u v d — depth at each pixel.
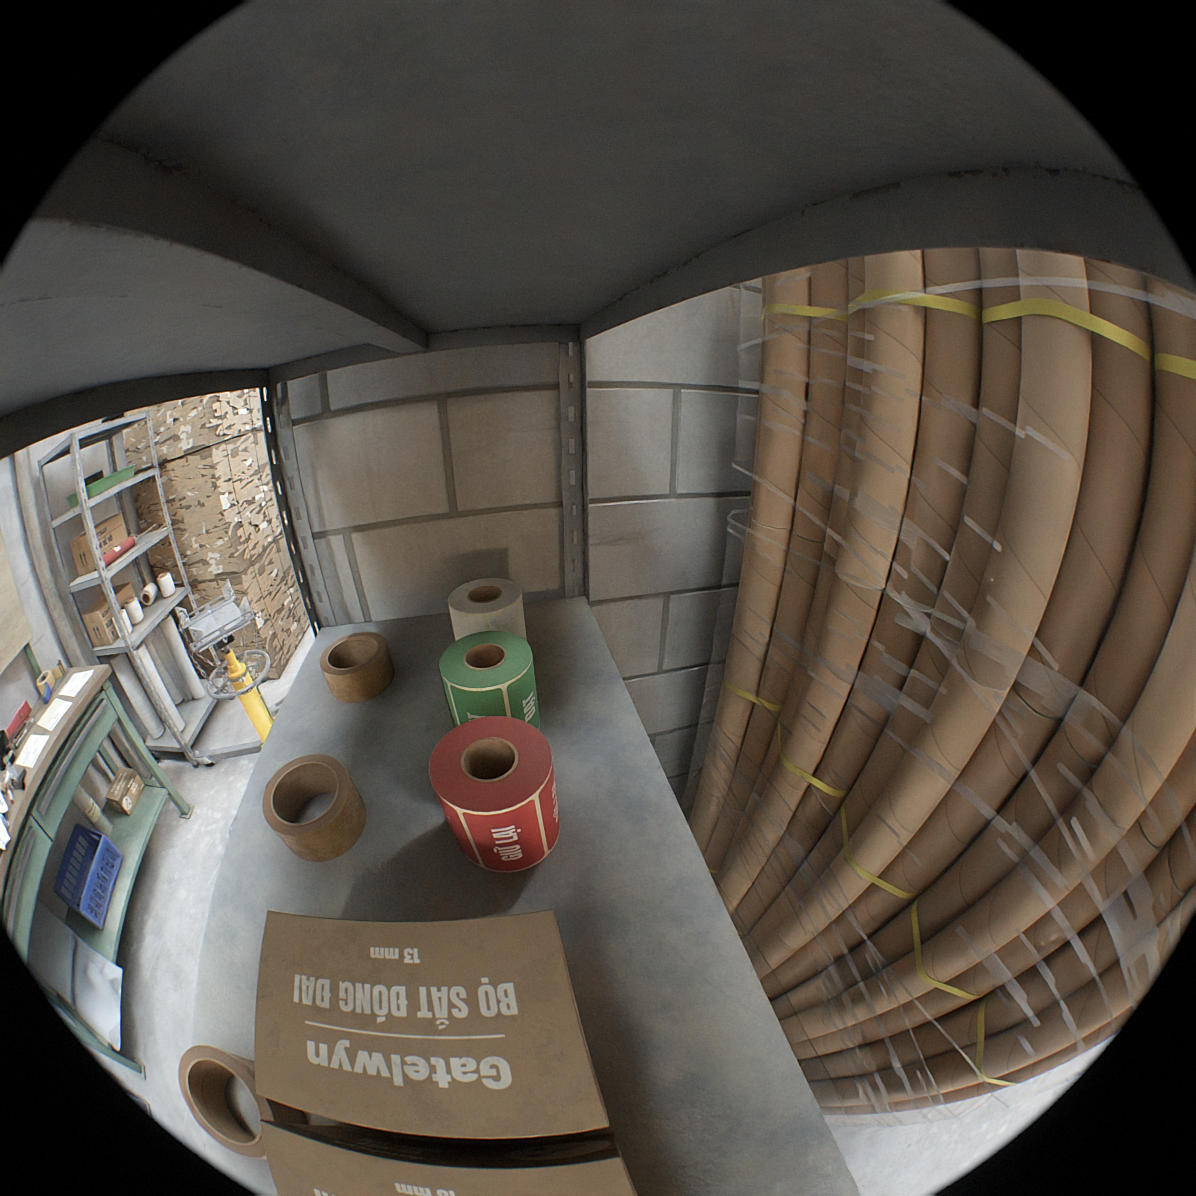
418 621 0.686
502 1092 0.103
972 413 0.244
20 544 0.476
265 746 0.411
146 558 1.529
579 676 0.563
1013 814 0.200
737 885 0.675
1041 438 0.155
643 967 0.240
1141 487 0.093
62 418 0.101
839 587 0.401
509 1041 0.131
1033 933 0.128
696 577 0.866
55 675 0.641
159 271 0.051
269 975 0.128
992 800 0.231
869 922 0.358
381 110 0.050
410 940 0.178
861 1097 0.196
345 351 0.484
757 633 0.603
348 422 0.578
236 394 1.617
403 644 0.625
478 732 0.339
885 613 0.371
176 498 1.458
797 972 0.484
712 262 0.200
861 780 0.409
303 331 0.304
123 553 1.078
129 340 0.110
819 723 0.462
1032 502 0.174
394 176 0.091
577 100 0.062
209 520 1.585
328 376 0.534
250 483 1.882
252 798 0.339
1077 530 0.154
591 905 0.291
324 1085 0.077
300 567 0.601
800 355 0.423
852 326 0.336
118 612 1.069
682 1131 0.112
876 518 0.345
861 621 0.392
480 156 0.091
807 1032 0.374
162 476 1.377
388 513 0.663
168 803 1.142
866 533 0.357
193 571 1.652
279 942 0.151
